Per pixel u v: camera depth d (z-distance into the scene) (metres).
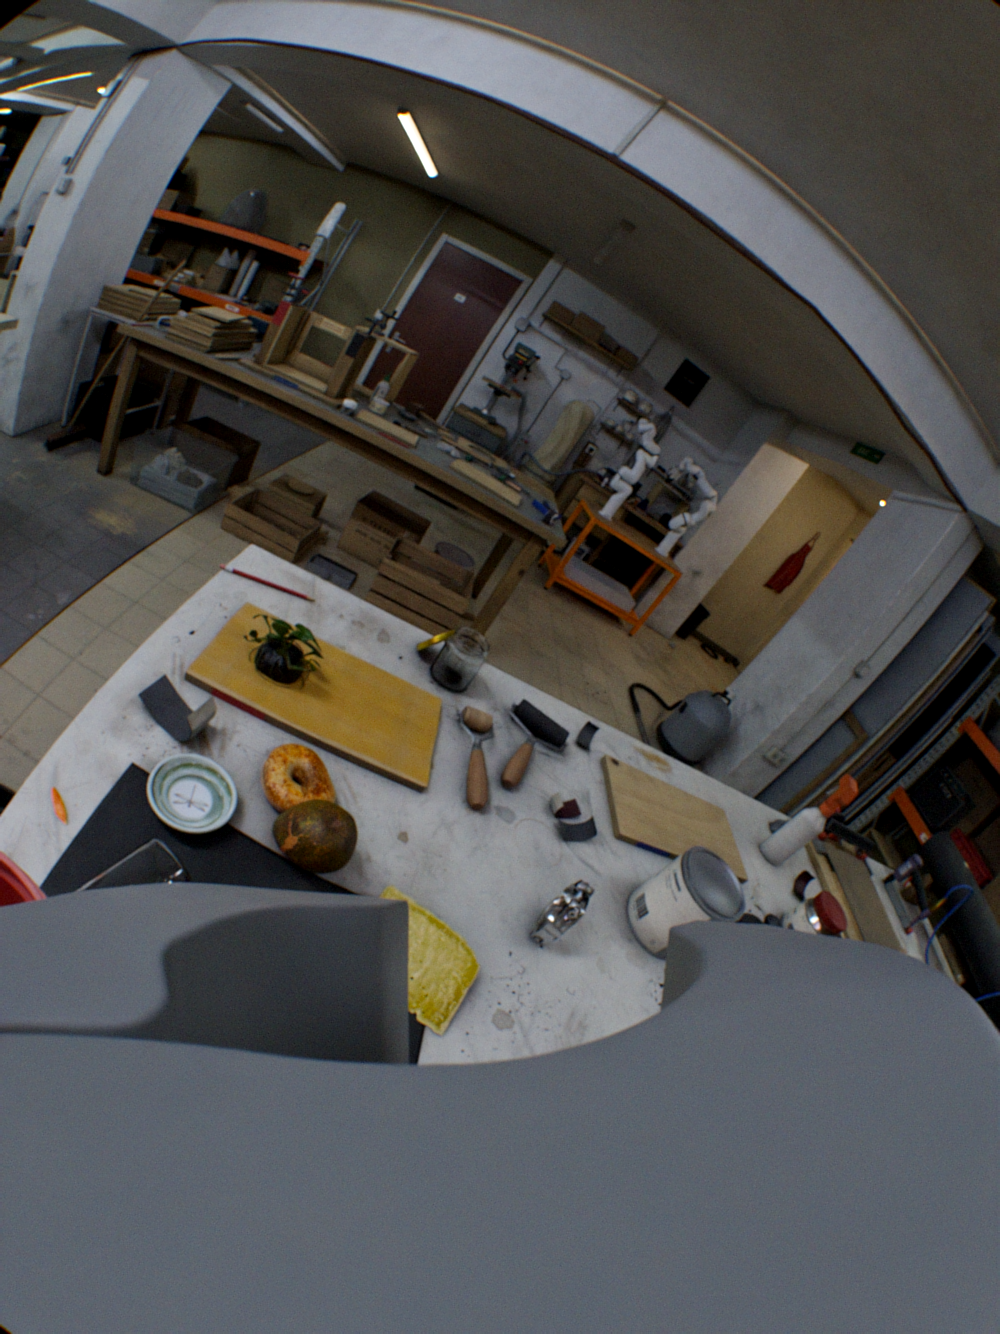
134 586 1.639
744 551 5.006
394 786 0.635
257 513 2.481
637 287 3.167
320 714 0.630
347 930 0.064
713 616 5.449
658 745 3.103
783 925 0.841
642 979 0.600
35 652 1.169
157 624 1.595
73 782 0.374
